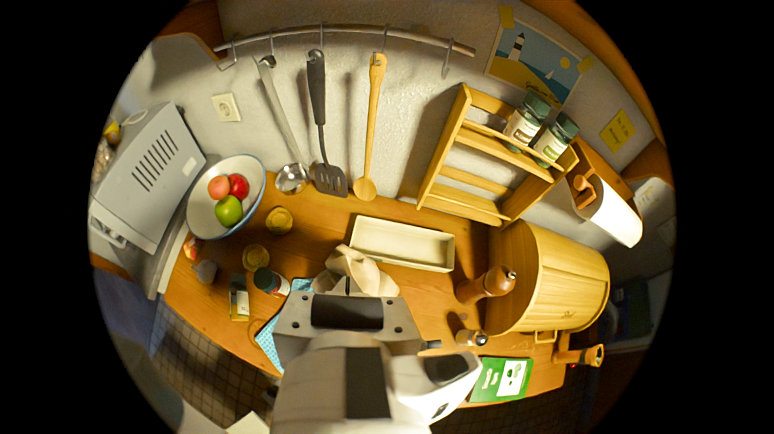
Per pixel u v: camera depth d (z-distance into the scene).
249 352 0.295
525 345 0.357
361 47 0.208
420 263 0.435
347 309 0.145
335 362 0.084
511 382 0.298
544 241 0.301
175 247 0.358
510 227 0.392
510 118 0.241
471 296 0.361
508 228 0.400
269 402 0.760
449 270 0.406
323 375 0.075
